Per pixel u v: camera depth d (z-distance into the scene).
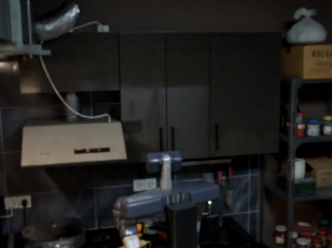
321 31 2.780
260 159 3.341
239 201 3.340
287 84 3.304
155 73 2.699
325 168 3.130
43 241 2.559
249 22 3.157
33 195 2.954
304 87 3.342
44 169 2.946
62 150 2.479
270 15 3.188
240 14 3.132
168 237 2.051
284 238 3.276
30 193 2.948
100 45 2.593
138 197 2.034
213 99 2.817
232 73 2.822
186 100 2.773
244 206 3.356
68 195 3.012
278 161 3.382
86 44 2.573
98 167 3.034
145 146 2.752
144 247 2.607
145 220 3.139
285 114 3.170
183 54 2.725
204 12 3.065
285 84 3.299
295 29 2.844
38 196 2.963
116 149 2.539
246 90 2.863
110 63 2.623
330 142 3.434
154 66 2.691
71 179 3.001
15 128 2.861
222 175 3.273
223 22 3.110
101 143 2.556
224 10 3.098
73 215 3.041
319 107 3.399
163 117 2.753
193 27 3.062
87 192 3.041
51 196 2.985
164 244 2.851
